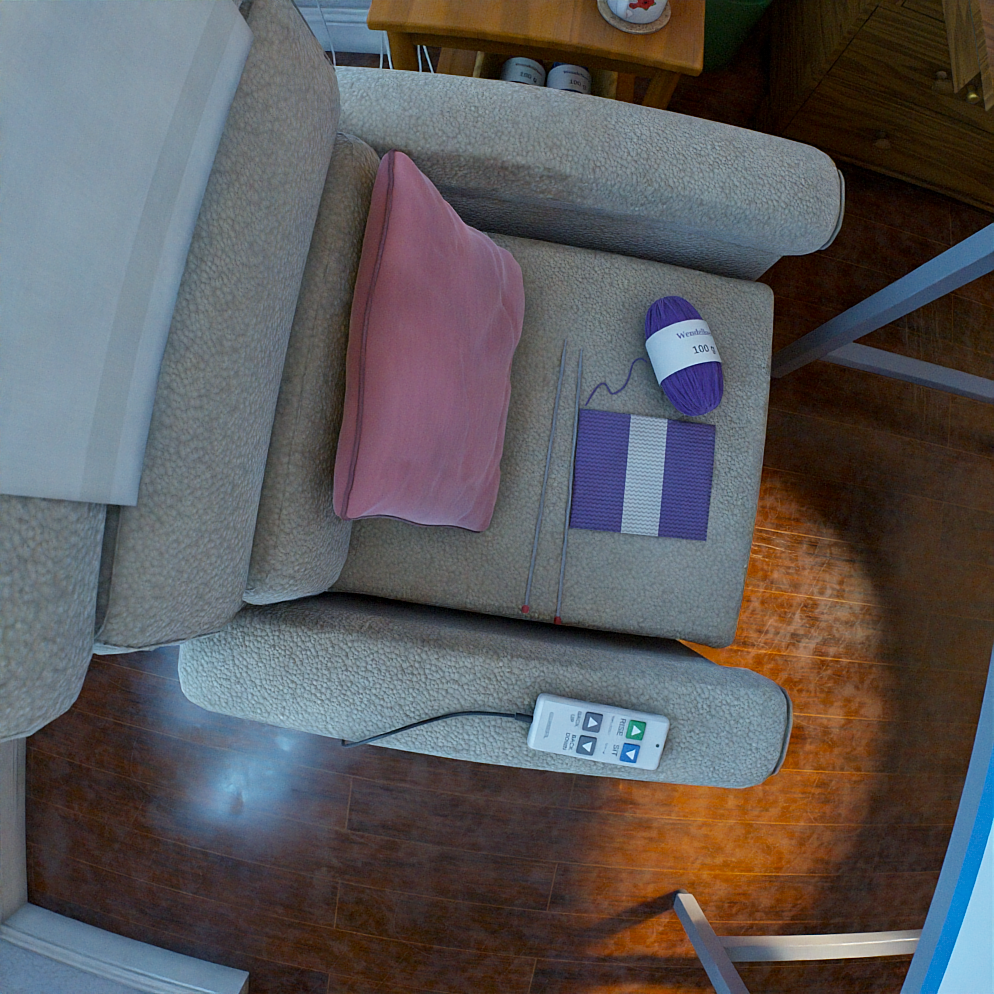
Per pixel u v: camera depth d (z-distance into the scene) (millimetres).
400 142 671
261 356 482
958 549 1265
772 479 1269
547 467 794
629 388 801
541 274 807
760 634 1258
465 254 624
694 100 1300
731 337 804
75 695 325
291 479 575
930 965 490
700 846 1242
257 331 469
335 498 566
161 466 397
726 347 803
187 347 402
